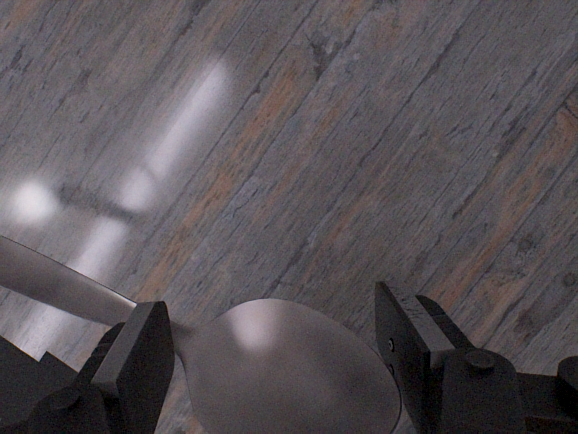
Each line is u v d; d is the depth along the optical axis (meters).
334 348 0.116
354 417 0.103
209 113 0.195
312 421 0.109
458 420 0.058
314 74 0.192
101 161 0.197
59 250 0.201
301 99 0.193
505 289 0.201
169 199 0.199
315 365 0.118
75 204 0.199
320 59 0.192
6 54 0.193
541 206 0.197
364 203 0.198
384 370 0.104
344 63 0.192
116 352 0.090
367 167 0.196
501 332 0.203
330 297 0.202
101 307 0.130
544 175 0.195
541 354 0.204
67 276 0.134
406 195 0.197
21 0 0.191
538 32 0.189
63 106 0.195
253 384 0.120
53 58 0.193
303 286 0.202
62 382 0.207
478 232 0.198
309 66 0.192
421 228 0.198
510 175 0.196
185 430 0.209
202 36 0.191
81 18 0.191
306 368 0.119
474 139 0.194
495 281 0.200
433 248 0.199
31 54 0.193
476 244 0.199
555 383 0.076
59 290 0.132
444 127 0.194
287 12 0.190
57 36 0.192
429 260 0.200
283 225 0.199
